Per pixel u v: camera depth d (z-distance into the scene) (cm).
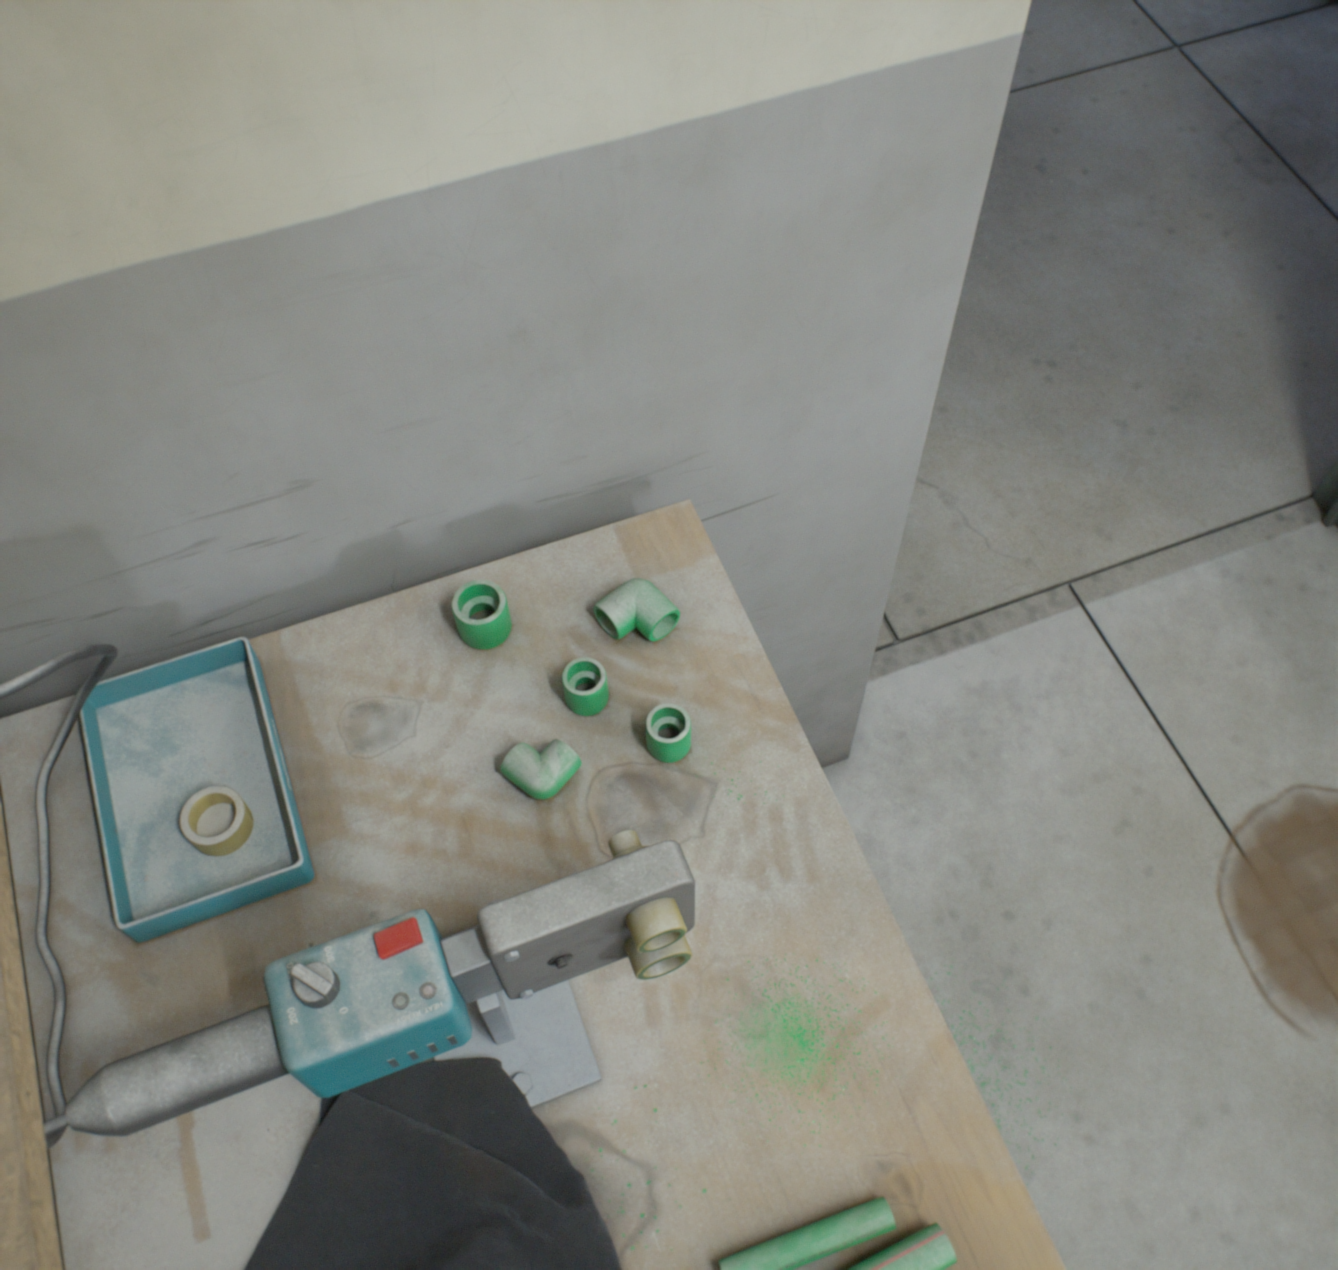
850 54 84.5
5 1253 36.3
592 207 86.9
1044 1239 81.8
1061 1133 160.6
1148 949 172.3
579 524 115.7
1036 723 189.4
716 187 89.5
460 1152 83.1
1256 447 215.1
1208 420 218.1
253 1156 84.6
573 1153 84.6
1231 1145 159.8
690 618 105.3
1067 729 188.9
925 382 117.6
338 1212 82.6
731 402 109.5
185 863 94.5
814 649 153.6
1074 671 193.8
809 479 123.5
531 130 80.2
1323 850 179.1
